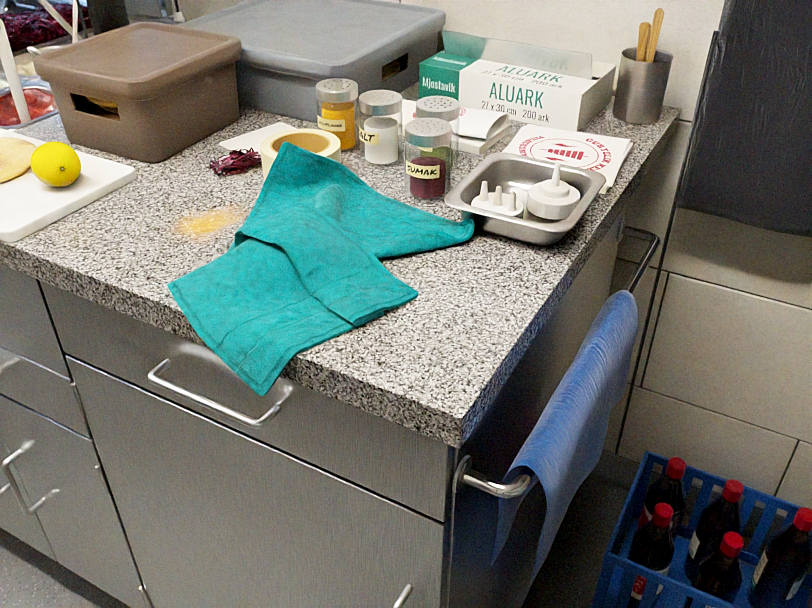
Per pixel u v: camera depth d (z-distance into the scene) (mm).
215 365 838
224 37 1146
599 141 1109
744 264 1363
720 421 1563
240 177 1035
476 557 951
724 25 1103
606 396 934
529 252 876
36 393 1117
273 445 864
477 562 965
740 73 1130
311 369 721
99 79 1001
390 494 798
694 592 1332
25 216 912
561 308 971
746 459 1579
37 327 1005
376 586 913
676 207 1371
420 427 685
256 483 929
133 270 842
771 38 1082
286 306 779
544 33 1326
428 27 1296
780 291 1355
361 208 954
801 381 1426
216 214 949
